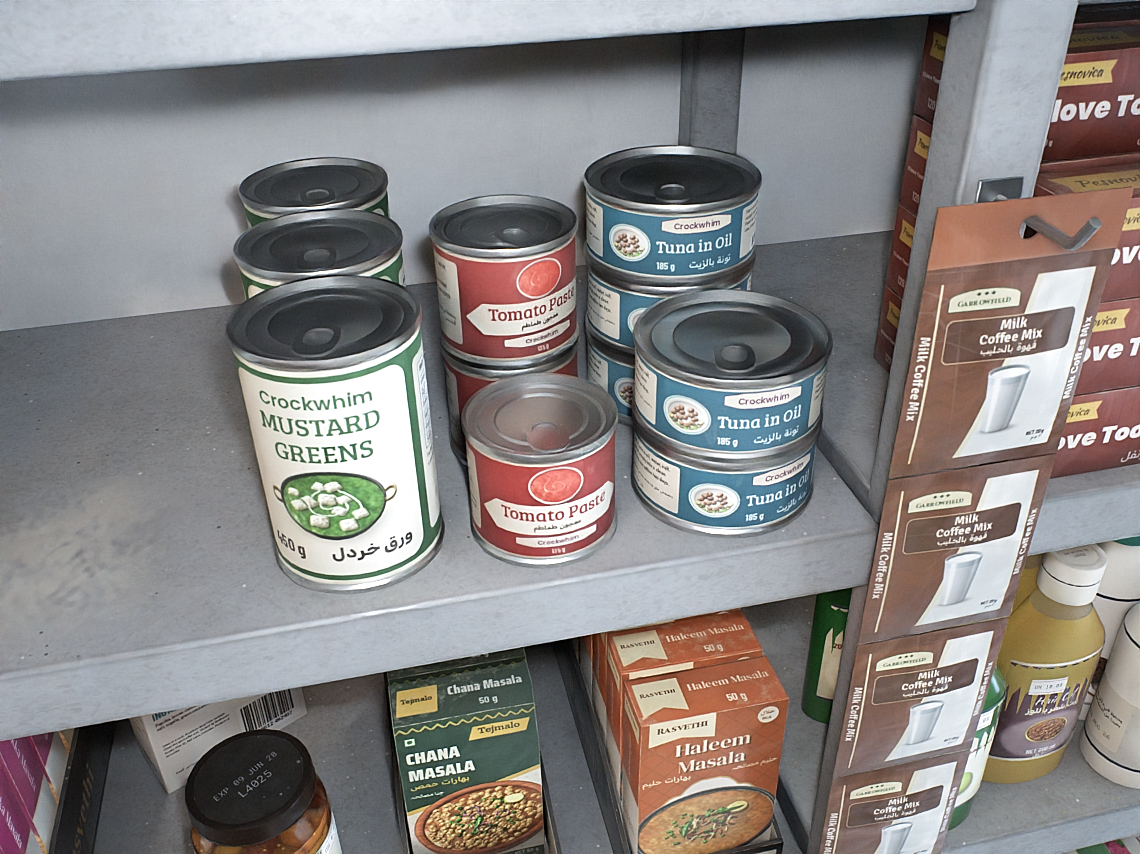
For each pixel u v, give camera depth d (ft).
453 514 1.549
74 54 0.944
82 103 1.920
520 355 1.517
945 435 1.316
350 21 0.983
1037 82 1.173
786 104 2.240
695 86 2.069
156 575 1.444
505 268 1.439
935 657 1.555
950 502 1.387
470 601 1.403
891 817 1.746
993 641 1.575
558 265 1.477
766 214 2.371
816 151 2.316
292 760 1.763
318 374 1.222
